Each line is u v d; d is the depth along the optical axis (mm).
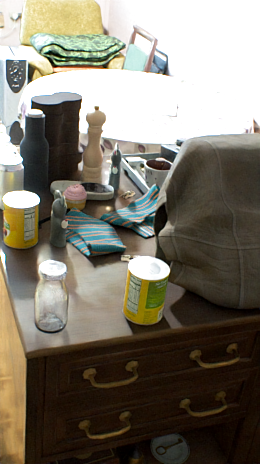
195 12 3466
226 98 3042
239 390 1227
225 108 2889
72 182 1482
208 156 1124
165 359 1087
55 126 1459
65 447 1112
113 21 4872
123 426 1152
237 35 3041
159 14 3966
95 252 1201
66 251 1221
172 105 2797
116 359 1047
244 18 2964
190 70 3590
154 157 1689
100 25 4573
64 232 1221
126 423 1110
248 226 1109
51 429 1072
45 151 1409
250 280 1068
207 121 2670
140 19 4299
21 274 1129
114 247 1220
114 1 4809
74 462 1263
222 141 1175
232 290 1072
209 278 1090
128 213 1381
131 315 1029
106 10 4949
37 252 1205
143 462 1338
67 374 1023
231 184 1147
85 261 1195
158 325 1034
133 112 2670
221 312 1089
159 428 1185
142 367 1076
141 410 1139
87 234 1272
